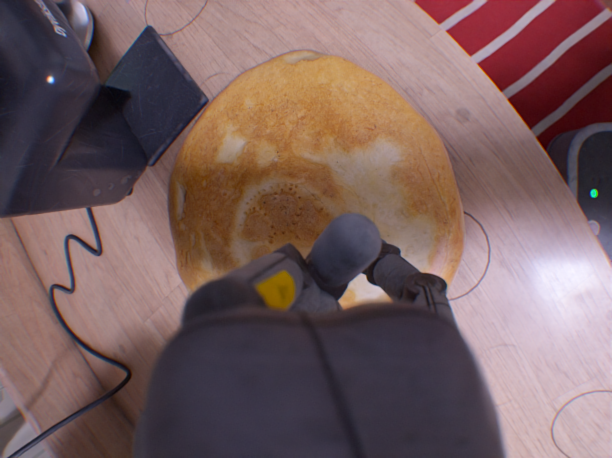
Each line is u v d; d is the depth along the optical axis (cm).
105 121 24.3
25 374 30.1
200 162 22.3
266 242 21.4
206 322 5.4
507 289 21.7
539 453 22.2
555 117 89.0
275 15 23.6
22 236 39.0
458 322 23.1
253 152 21.4
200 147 22.2
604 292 19.3
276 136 21.0
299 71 19.6
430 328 5.2
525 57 88.7
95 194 24.3
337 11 22.2
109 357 35.7
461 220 19.4
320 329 5.3
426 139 18.7
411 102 21.9
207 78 26.1
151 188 29.4
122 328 33.8
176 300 30.4
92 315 35.4
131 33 28.0
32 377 30.5
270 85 20.4
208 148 22.1
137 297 32.1
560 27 83.4
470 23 92.3
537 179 20.0
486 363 22.8
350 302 20.9
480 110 20.6
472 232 22.0
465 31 93.4
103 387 37.3
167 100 25.8
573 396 20.8
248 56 24.8
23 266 37.3
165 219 29.4
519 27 87.3
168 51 25.3
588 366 20.2
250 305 6.4
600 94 82.9
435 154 18.7
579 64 83.5
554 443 21.7
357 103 19.0
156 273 30.7
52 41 13.7
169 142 26.5
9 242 37.3
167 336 31.6
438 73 21.0
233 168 21.8
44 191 18.8
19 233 39.2
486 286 22.2
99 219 32.3
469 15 91.8
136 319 32.7
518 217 20.8
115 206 31.2
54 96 13.8
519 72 90.4
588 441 20.9
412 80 21.6
